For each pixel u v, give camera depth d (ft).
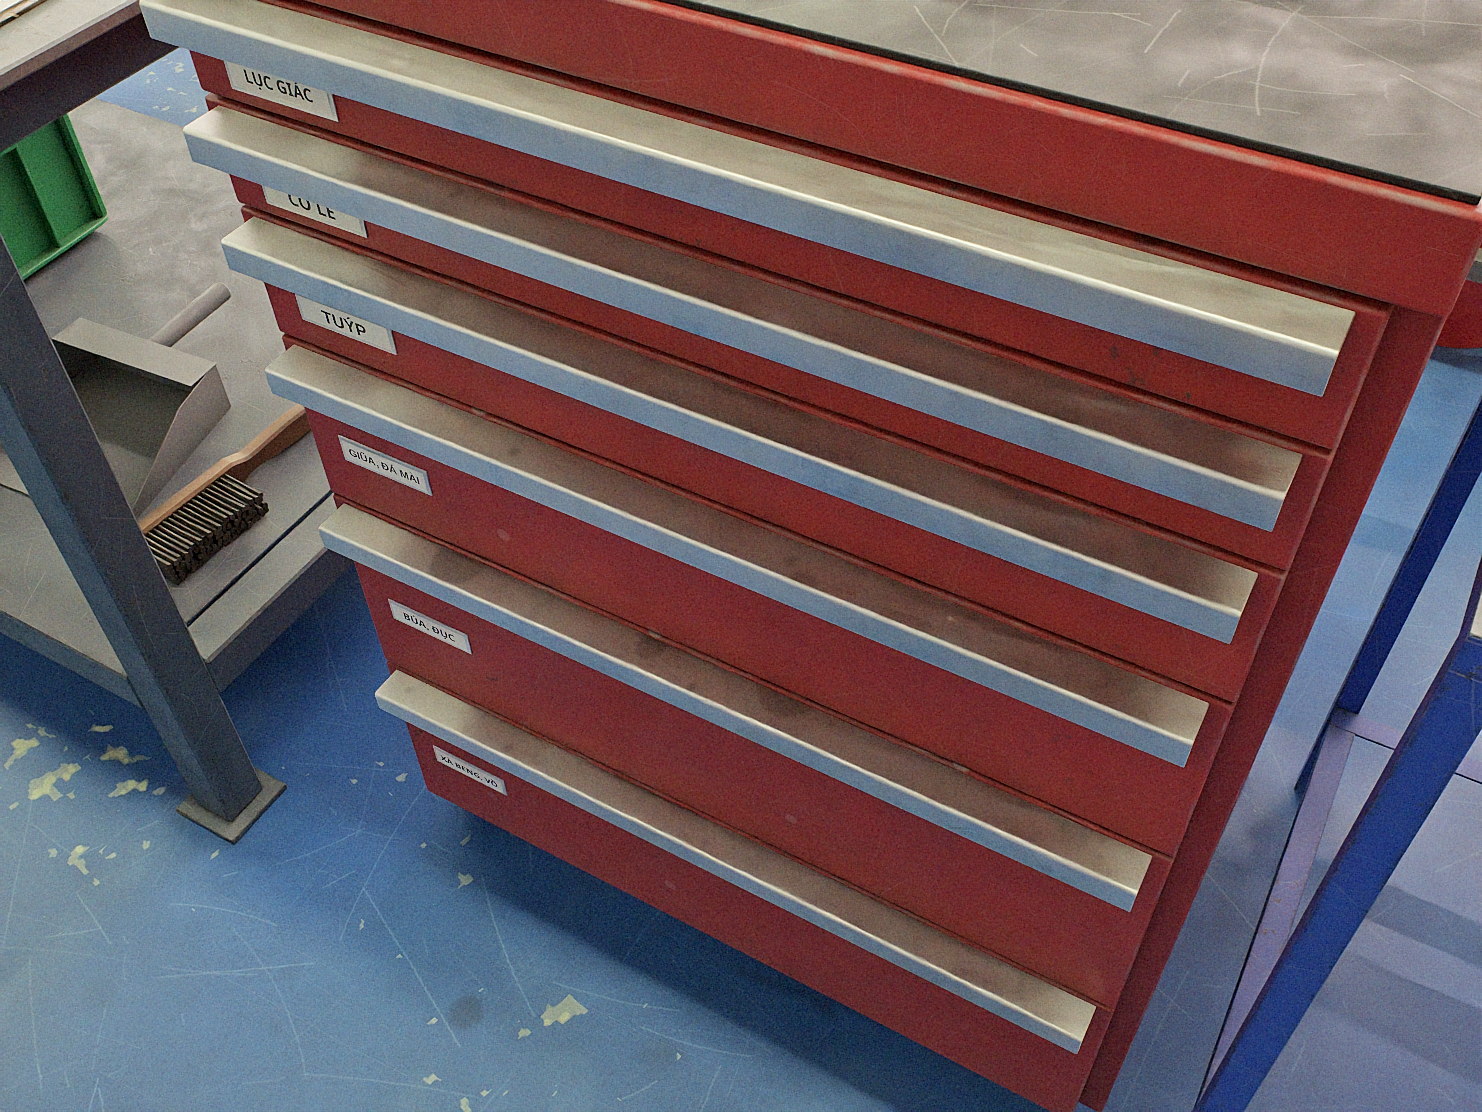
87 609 4.451
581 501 2.804
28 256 5.648
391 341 2.940
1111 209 1.893
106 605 3.939
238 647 4.416
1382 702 5.009
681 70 2.103
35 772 4.900
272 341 5.372
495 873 4.596
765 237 2.236
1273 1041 3.001
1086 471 2.218
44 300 5.576
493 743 3.817
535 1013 4.264
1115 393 2.090
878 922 3.433
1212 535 2.175
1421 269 1.732
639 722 3.486
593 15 2.118
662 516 2.755
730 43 2.027
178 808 4.758
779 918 3.810
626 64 2.148
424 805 4.780
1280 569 2.169
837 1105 4.058
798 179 2.048
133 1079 4.145
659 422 2.517
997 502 2.294
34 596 4.493
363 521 3.466
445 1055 4.179
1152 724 2.394
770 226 2.084
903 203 2.000
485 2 2.209
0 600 4.483
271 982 4.348
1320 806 4.260
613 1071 4.137
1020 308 2.076
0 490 4.832
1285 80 1.852
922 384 2.138
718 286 2.291
